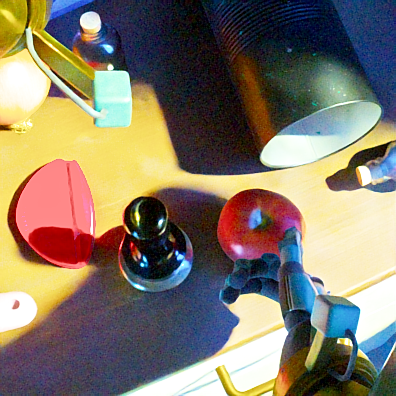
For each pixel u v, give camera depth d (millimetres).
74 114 726
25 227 668
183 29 762
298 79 624
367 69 737
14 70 667
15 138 717
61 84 400
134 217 571
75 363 628
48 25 768
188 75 740
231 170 699
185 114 723
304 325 516
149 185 695
